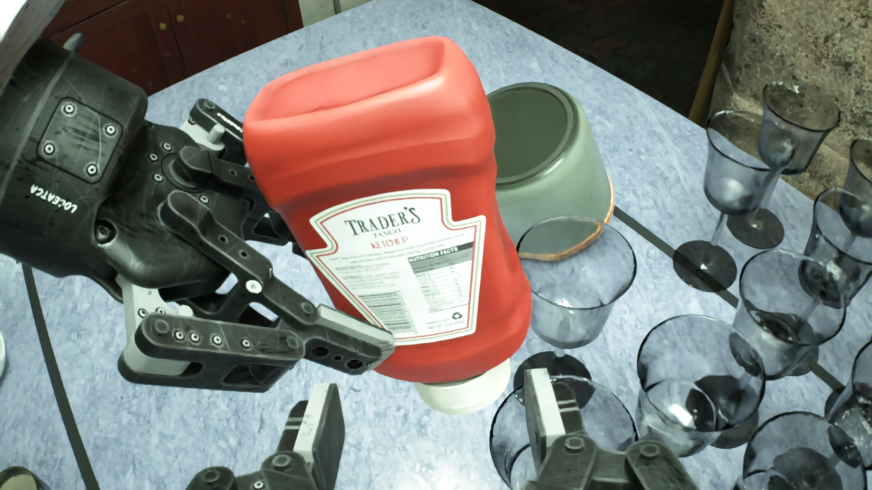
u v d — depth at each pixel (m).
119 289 0.192
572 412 0.174
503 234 0.249
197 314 0.223
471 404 0.285
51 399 0.586
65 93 0.169
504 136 0.590
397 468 0.529
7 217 0.165
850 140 0.796
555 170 0.548
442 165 0.195
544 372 0.189
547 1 2.806
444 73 0.184
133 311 0.181
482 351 0.256
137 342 0.172
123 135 0.179
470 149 0.195
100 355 0.623
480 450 0.536
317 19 2.626
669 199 0.730
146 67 1.770
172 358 0.178
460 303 0.241
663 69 2.374
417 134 0.188
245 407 0.576
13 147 0.158
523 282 0.257
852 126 0.782
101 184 0.174
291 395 0.583
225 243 0.209
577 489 0.132
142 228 0.194
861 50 0.712
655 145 0.799
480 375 0.276
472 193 0.208
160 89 1.846
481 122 0.197
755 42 0.855
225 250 0.207
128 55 1.706
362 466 0.531
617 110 0.854
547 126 0.573
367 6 1.116
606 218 0.644
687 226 0.698
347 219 0.212
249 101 0.925
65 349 0.630
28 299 0.682
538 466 0.169
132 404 0.581
